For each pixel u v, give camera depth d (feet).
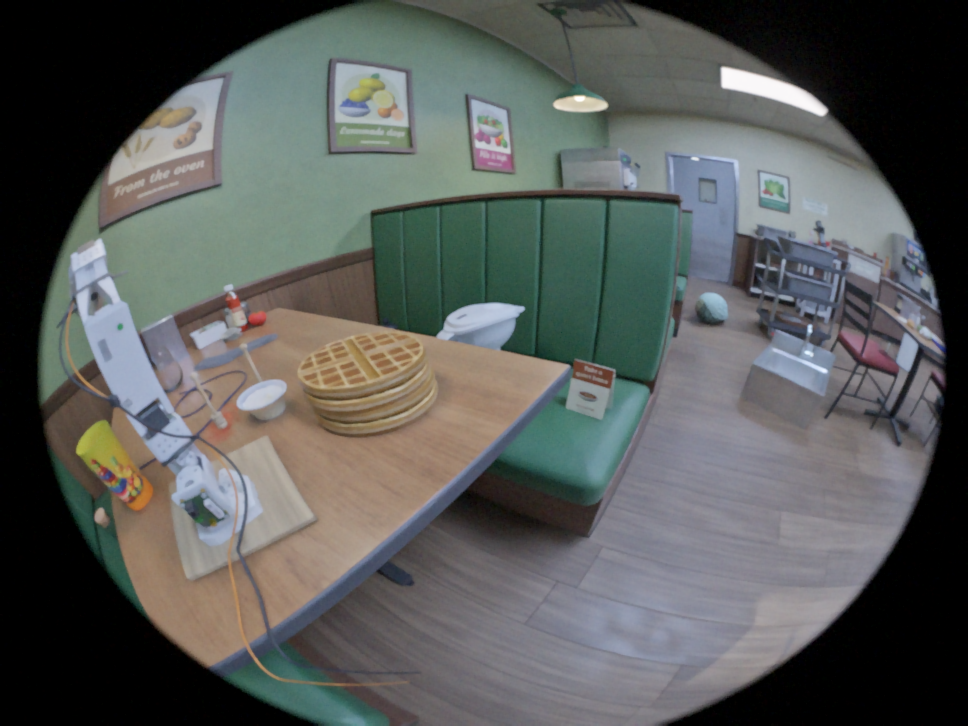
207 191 2.083
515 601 2.318
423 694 1.306
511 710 1.135
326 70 2.162
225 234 2.520
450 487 0.993
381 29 2.061
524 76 5.275
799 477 2.944
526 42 4.198
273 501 0.862
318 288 3.800
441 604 2.305
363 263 4.254
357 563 0.713
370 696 0.996
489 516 3.309
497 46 4.048
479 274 3.495
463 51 3.557
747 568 2.080
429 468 1.060
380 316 4.694
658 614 1.927
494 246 3.253
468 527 3.181
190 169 1.739
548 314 3.252
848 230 6.755
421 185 4.561
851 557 1.399
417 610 2.231
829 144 4.474
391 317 4.564
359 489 0.972
